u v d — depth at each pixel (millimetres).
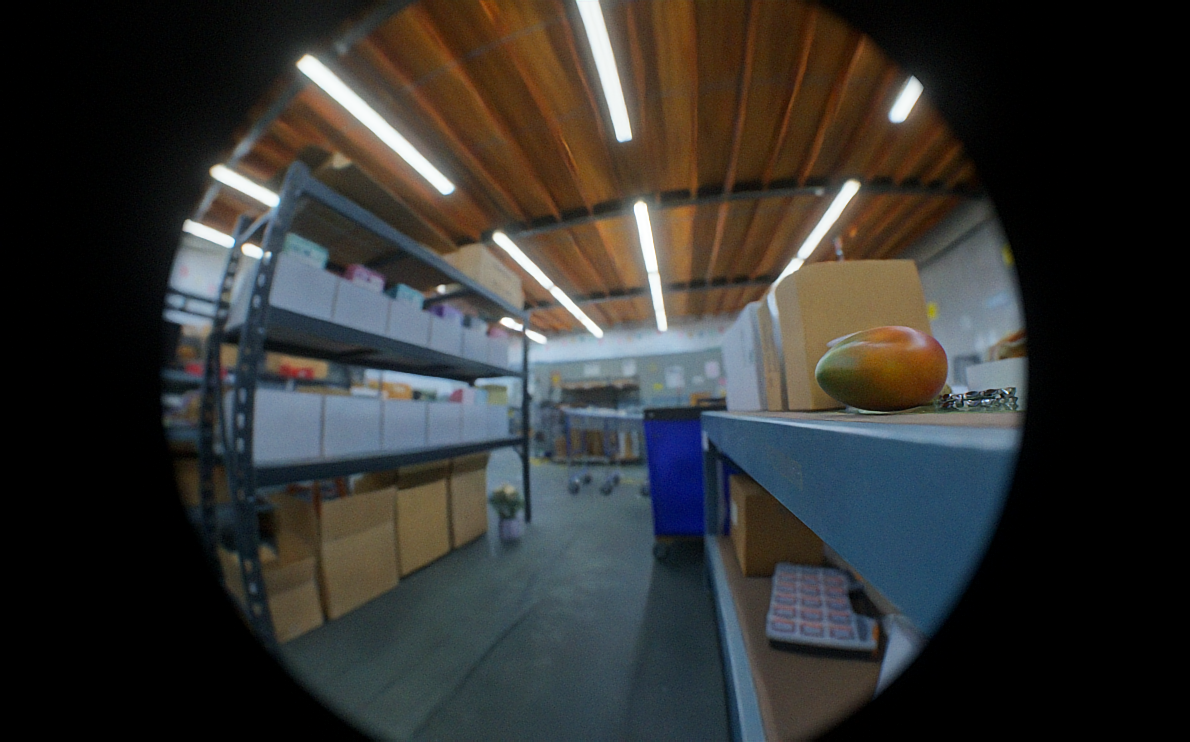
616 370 5726
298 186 787
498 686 716
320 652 688
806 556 836
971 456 78
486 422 2149
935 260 4740
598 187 4720
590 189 4764
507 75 2692
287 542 951
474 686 704
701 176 4415
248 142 2322
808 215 5048
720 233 5645
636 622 1062
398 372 1870
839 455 193
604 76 2352
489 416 2209
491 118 3037
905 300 475
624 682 746
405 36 2013
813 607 601
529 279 7926
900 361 233
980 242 3438
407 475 1470
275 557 949
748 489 998
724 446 754
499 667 803
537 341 13435
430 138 3423
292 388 1592
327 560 942
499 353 2394
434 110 2848
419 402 1555
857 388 268
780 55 2297
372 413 1259
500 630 1006
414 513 1495
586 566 1574
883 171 3667
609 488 3090
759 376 852
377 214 1290
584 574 1483
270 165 3037
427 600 1160
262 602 588
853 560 160
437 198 4557
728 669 548
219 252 4162
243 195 3358
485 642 926
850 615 527
